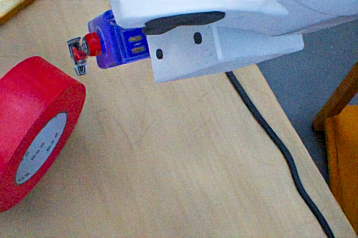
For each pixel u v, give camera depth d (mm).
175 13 292
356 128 1528
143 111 790
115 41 485
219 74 803
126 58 487
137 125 786
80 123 785
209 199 767
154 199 766
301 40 376
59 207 761
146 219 760
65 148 778
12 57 803
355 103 1699
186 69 390
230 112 792
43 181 768
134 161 776
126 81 799
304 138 1675
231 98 796
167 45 406
